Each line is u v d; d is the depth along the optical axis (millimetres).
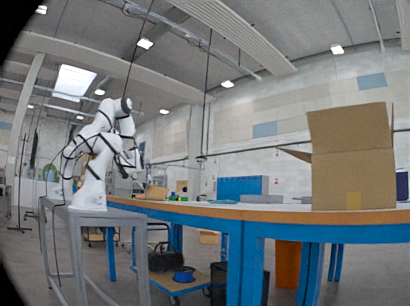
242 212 849
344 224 594
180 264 1880
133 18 6005
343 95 7292
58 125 14620
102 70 7890
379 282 1635
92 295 1334
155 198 1559
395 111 5901
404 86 5632
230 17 5515
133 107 14219
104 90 9931
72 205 835
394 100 5926
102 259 2357
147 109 14701
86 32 6122
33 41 4470
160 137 14896
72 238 666
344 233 595
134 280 1901
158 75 8595
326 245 3828
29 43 4468
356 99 6938
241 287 831
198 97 10924
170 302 1477
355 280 1854
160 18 5365
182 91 10178
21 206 4977
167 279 1635
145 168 1592
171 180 13423
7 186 2712
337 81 7477
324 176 703
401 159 5701
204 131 12018
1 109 9004
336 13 5425
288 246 1937
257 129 9725
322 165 712
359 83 6868
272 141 9194
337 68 7524
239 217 855
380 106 563
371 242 531
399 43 5640
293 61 8807
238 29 6040
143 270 931
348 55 7204
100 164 959
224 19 5579
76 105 12923
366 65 6694
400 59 5691
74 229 686
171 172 13525
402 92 5699
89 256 2343
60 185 1263
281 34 7092
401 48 5206
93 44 6990
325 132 696
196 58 8943
